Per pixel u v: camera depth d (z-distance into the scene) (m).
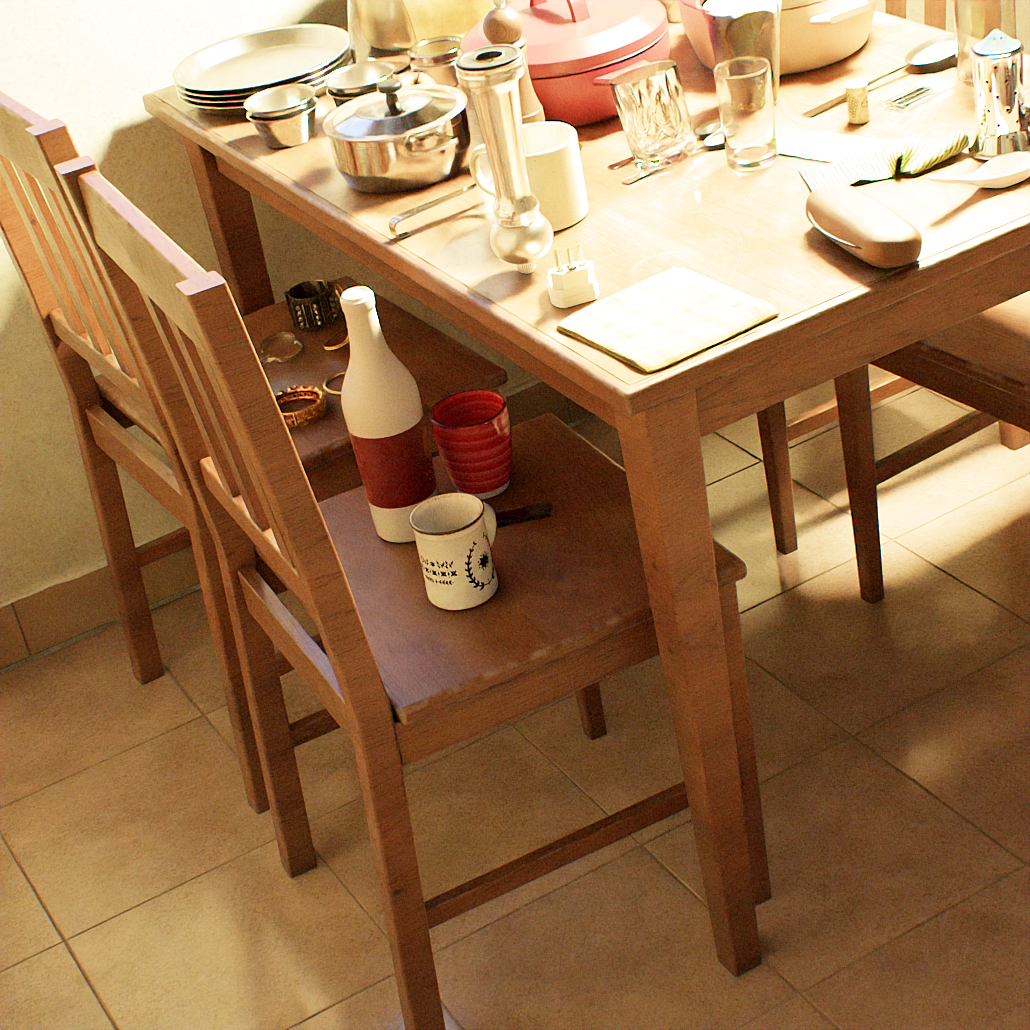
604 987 2.229
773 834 2.393
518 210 1.979
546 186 2.077
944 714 2.527
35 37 2.666
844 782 2.450
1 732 2.848
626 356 1.829
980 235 1.930
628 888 2.357
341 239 2.413
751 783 2.213
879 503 2.961
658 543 1.925
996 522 2.867
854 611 2.744
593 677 2.063
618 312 1.906
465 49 2.375
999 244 1.930
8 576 2.939
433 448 2.532
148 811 2.636
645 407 1.797
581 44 2.296
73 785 2.713
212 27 2.777
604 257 2.032
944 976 2.157
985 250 1.924
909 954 2.193
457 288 2.032
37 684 2.936
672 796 2.179
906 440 3.097
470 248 2.107
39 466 2.898
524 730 2.646
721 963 2.227
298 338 2.707
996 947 2.180
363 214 2.236
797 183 2.105
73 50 2.697
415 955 2.097
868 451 2.637
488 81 1.902
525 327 1.930
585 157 2.266
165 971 2.372
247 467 1.940
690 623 1.969
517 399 3.247
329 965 2.333
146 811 2.637
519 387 3.242
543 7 2.401
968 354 2.358
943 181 1.969
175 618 3.024
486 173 2.276
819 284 1.898
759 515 2.989
